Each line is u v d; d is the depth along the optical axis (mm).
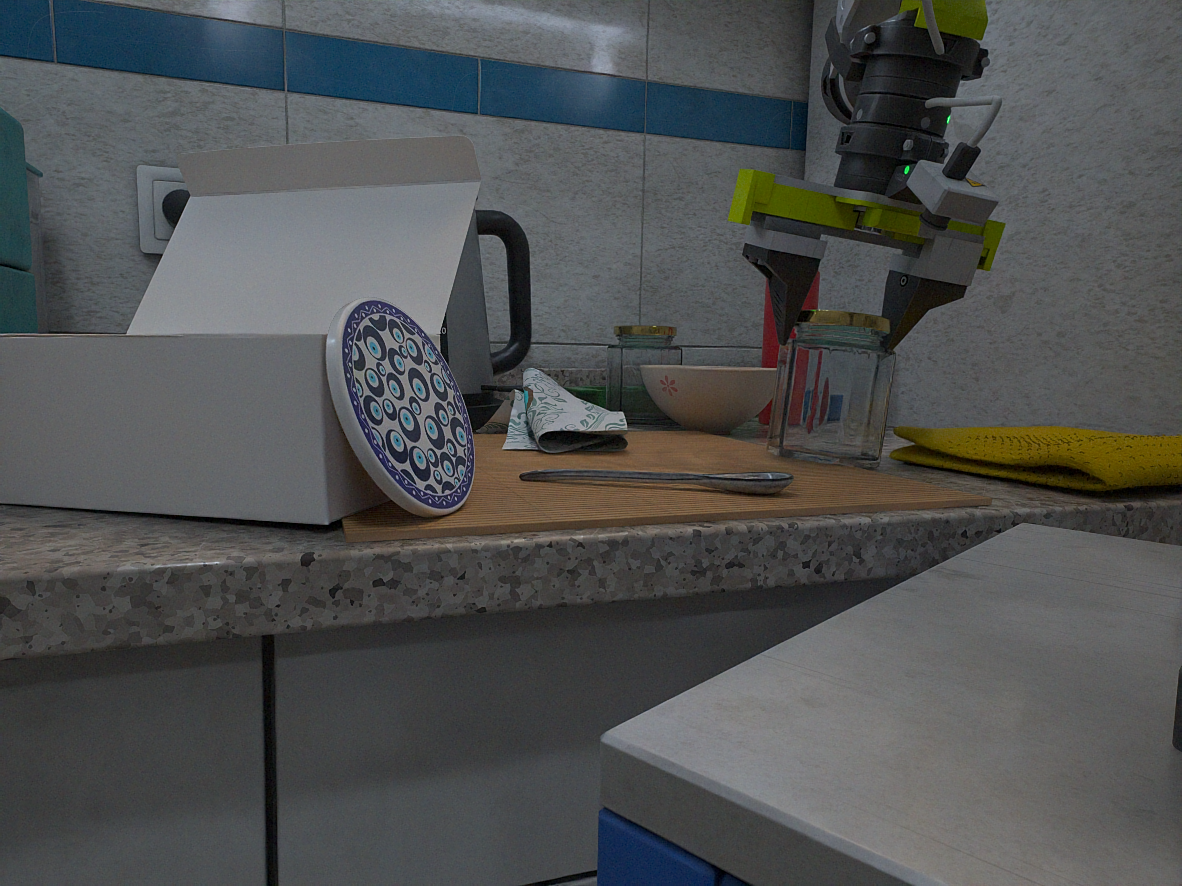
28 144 777
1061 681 196
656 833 156
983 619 239
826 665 202
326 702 349
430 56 885
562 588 336
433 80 889
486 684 372
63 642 278
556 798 390
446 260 447
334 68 856
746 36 1004
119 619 283
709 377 688
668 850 155
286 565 299
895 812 139
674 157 991
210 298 476
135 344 345
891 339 560
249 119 835
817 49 998
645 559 347
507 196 930
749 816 141
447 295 435
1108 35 648
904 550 392
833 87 572
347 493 345
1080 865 126
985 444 531
